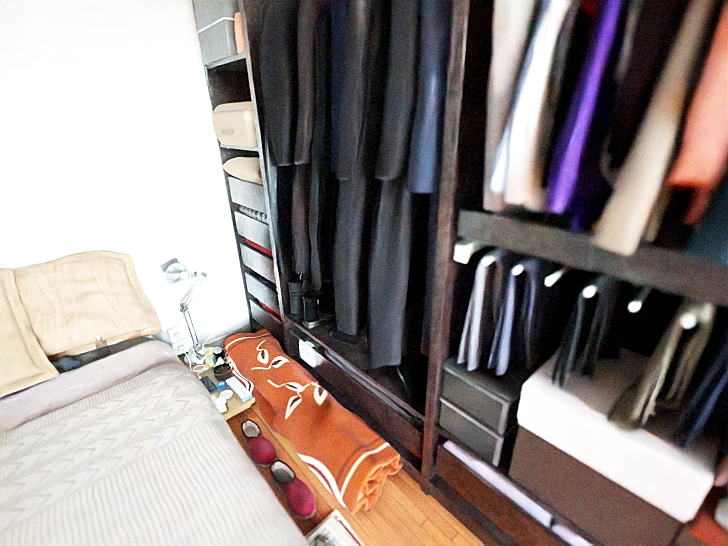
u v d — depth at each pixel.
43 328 1.448
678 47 0.511
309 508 1.274
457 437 1.143
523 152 0.704
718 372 0.624
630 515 0.784
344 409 1.513
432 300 1.103
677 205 0.809
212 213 1.980
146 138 1.673
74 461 1.011
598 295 0.890
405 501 1.326
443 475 1.244
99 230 1.655
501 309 0.960
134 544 0.809
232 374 1.894
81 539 0.822
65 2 1.371
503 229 0.808
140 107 1.623
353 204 1.105
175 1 1.596
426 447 1.255
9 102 1.349
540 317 0.956
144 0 1.525
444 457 1.210
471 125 0.845
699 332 0.628
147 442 1.065
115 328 1.563
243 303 2.278
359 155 1.063
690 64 0.507
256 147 1.582
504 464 1.054
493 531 1.144
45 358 1.385
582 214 0.706
